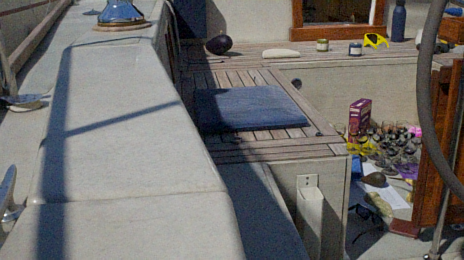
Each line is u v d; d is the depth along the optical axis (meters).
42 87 1.181
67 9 2.671
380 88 2.512
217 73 2.187
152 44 1.104
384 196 1.852
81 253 0.316
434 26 0.854
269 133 1.432
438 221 1.390
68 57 0.973
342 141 1.358
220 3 2.878
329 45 2.803
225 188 0.413
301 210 1.233
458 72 1.237
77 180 0.422
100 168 0.446
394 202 1.804
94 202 0.383
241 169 1.199
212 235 0.334
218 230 0.340
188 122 0.567
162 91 0.700
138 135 0.528
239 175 1.167
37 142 0.815
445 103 1.312
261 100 1.597
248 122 1.437
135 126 0.556
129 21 1.331
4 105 1.022
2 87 1.027
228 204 0.380
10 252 0.317
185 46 2.920
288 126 1.459
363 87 2.498
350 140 2.383
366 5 5.555
